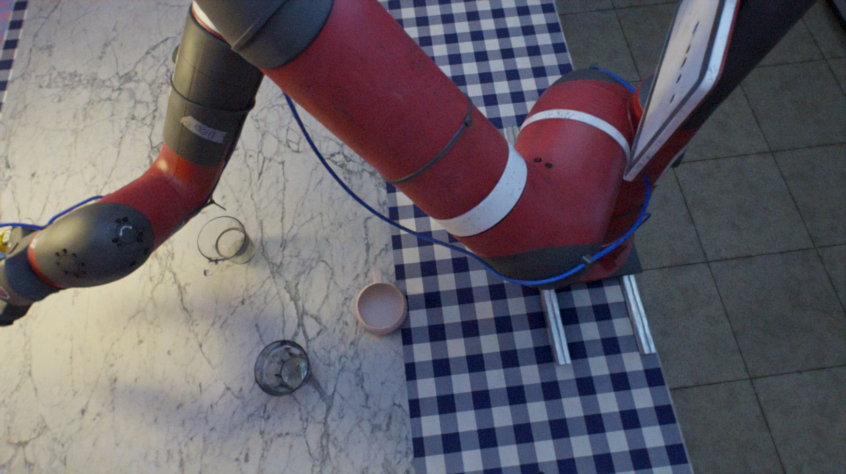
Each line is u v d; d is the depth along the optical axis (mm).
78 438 797
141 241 560
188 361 841
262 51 339
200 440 793
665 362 1582
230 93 536
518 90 1046
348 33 335
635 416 798
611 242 784
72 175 983
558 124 538
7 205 960
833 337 1603
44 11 1152
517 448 782
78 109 1044
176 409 812
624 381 818
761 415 1517
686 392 1546
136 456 786
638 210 712
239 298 882
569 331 851
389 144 385
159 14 1143
